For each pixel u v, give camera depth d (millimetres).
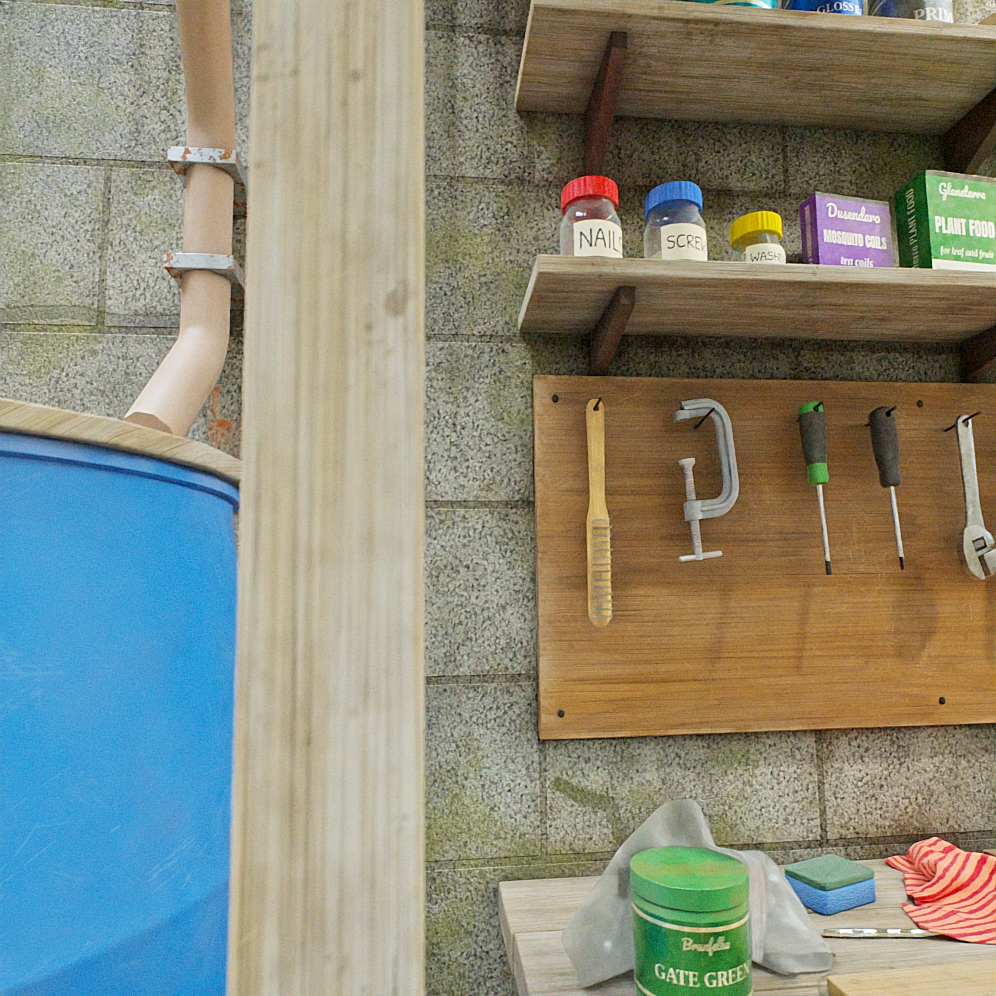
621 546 990
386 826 219
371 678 223
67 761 457
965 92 1040
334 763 219
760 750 1001
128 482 528
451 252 1030
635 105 1056
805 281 878
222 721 592
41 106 988
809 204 985
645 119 1085
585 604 976
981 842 1021
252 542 224
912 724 1008
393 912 217
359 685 223
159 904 504
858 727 1000
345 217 238
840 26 920
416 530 230
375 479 230
